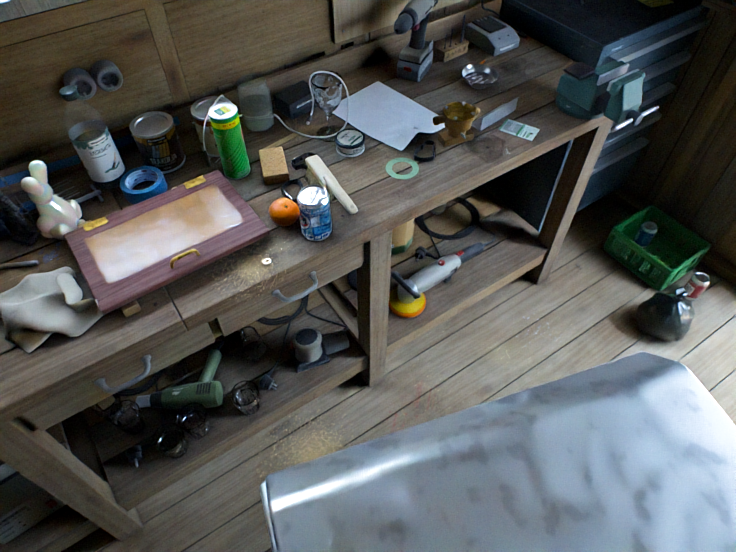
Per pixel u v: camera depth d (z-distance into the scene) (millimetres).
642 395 860
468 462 793
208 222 1195
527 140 1435
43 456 1158
